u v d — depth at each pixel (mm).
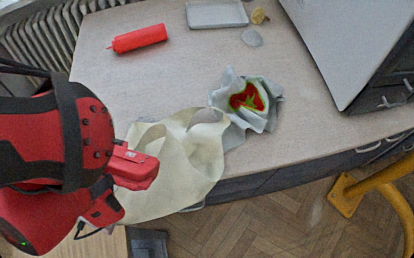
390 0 314
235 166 552
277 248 1168
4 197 171
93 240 489
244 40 720
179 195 510
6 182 112
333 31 544
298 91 649
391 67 387
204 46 713
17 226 165
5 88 1013
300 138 585
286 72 677
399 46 332
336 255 1125
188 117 592
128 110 611
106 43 720
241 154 565
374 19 378
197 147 544
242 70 674
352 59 497
